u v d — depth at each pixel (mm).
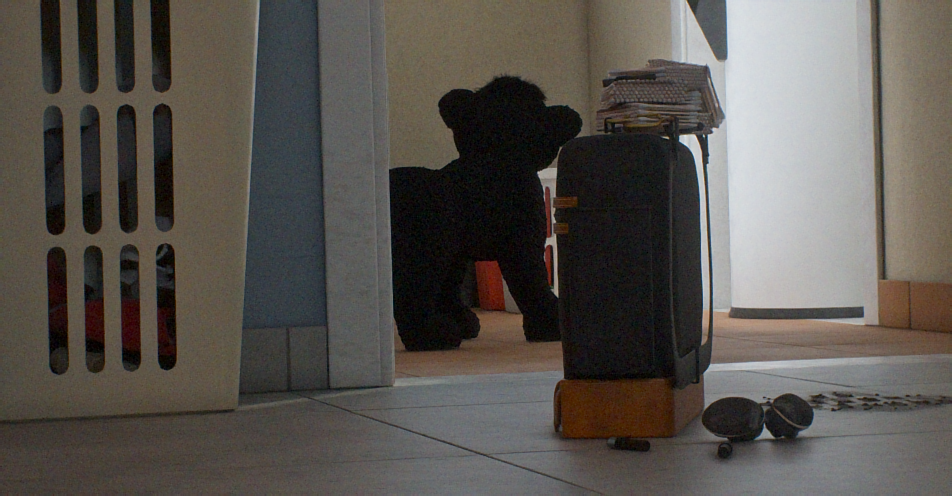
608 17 6098
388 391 3338
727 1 5107
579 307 2553
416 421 2856
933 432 2553
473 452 2494
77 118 2993
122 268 3068
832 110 4972
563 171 2588
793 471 2224
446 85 6180
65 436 2802
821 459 2319
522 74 6225
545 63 6238
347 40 3408
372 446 2572
